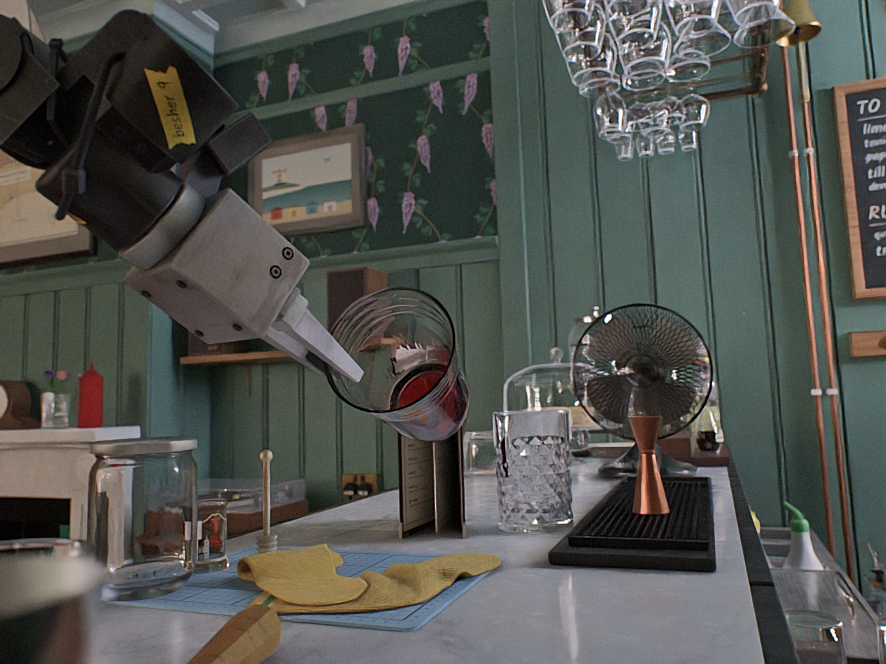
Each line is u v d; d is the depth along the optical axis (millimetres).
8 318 2883
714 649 413
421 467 853
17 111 359
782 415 2105
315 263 2731
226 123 2996
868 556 1988
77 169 346
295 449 2721
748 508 925
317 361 482
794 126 2173
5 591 121
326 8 2820
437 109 2640
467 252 2523
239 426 2829
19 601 120
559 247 2412
